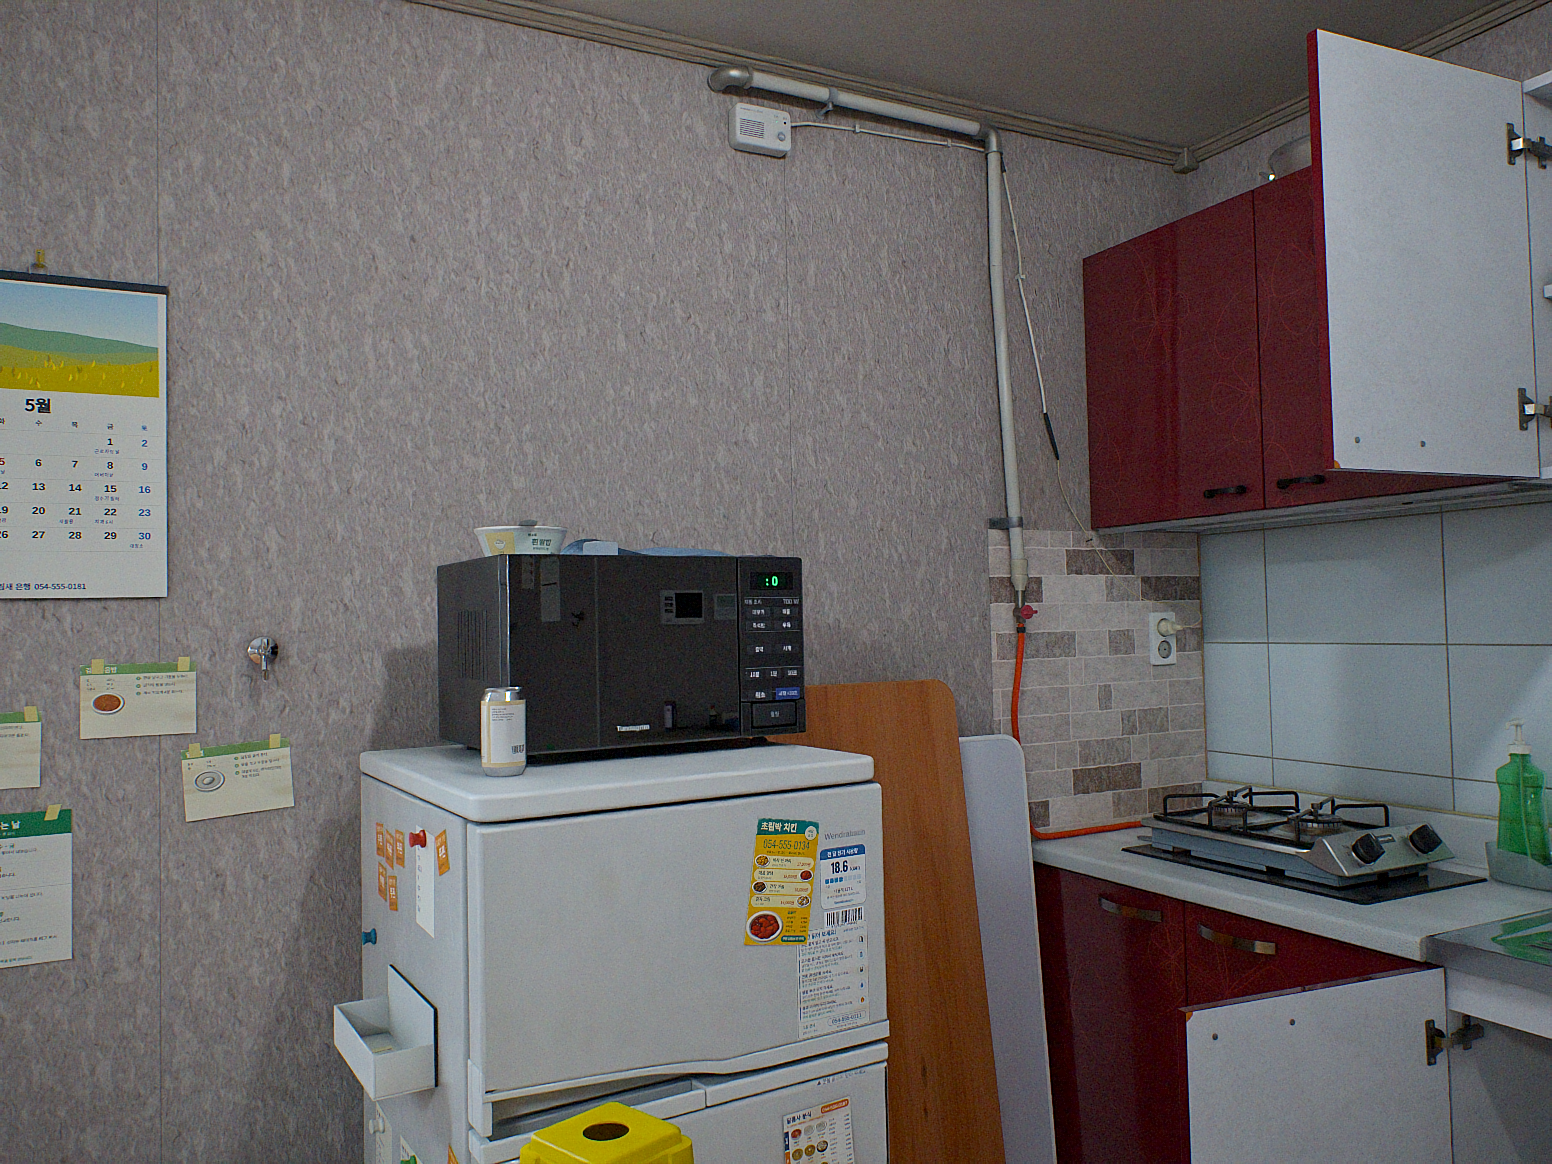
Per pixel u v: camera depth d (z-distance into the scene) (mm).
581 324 2048
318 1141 1799
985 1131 2142
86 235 1708
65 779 1667
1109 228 2624
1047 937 2384
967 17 2087
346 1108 1819
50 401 1672
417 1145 1452
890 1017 2097
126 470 1711
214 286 1783
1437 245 1659
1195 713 2680
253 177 1815
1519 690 2068
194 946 1733
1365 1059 1594
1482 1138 1681
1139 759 2596
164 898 1717
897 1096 2075
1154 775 2614
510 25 2012
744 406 2187
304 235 1845
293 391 1828
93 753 1684
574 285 2045
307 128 1854
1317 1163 1556
